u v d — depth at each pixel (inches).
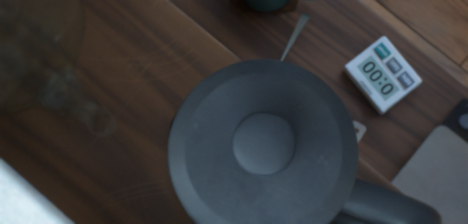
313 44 45.13
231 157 17.81
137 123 25.61
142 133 25.56
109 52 26.01
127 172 25.35
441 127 43.09
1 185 17.39
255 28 45.31
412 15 81.37
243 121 17.06
